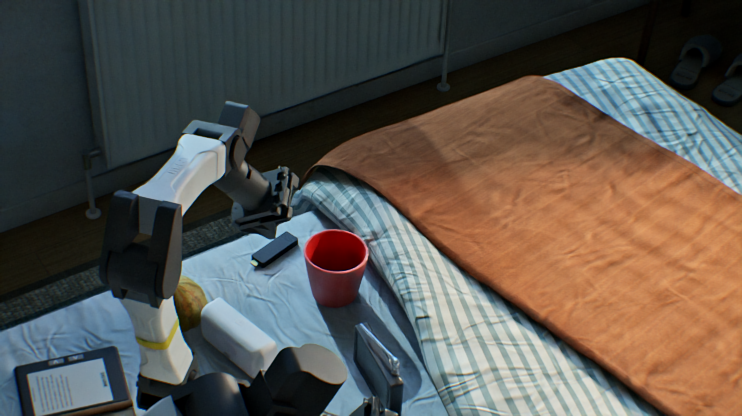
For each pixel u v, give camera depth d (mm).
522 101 2448
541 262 2107
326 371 1261
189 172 1670
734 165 2328
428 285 2023
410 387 1986
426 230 2140
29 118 2935
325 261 2149
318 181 2302
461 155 2322
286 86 3218
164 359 1732
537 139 2368
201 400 1250
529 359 1946
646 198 2246
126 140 3014
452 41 3615
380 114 3495
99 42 2813
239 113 1849
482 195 2236
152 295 1603
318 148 3368
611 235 2166
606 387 1914
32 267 2974
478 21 3629
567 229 2174
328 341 2058
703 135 2392
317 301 2121
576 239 2155
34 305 2870
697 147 2366
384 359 1918
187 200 1671
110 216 1592
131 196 1596
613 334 1983
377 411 1324
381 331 2079
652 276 2090
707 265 2115
